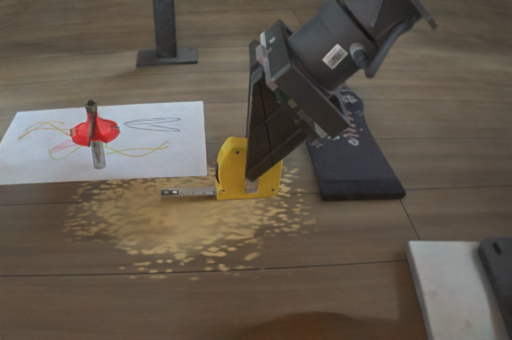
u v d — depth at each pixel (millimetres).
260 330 381
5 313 403
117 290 421
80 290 422
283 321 387
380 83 716
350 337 370
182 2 1070
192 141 601
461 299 372
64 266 445
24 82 770
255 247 455
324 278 420
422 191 508
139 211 501
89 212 503
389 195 502
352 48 384
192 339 378
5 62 848
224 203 506
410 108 653
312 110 402
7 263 450
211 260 444
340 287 411
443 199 495
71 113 673
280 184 528
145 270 438
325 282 417
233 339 376
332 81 413
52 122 656
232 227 478
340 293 406
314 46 401
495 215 470
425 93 690
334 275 422
